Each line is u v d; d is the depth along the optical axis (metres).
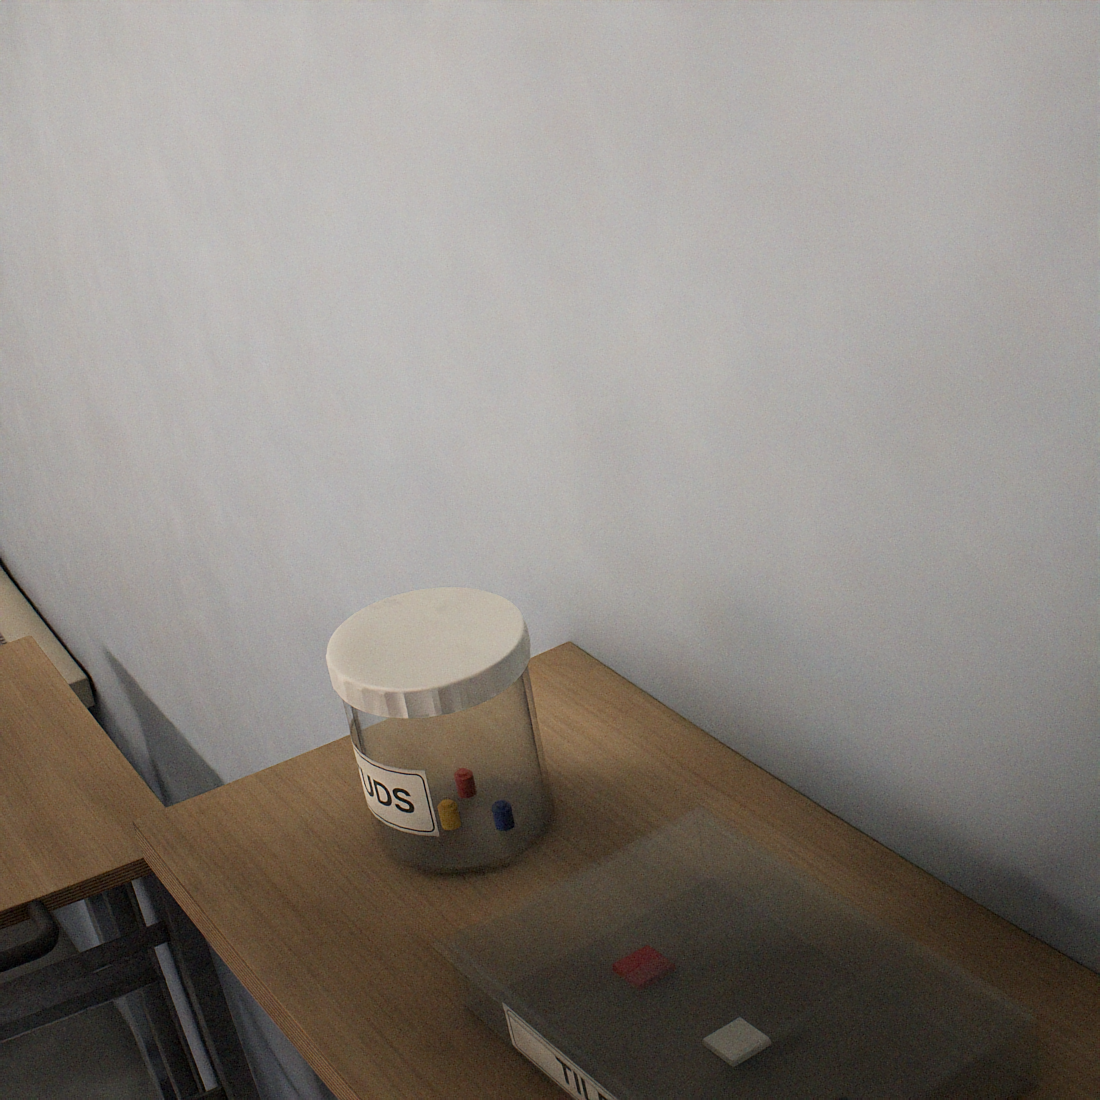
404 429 0.953
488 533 0.899
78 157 1.344
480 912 0.663
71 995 1.686
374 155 0.900
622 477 0.773
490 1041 0.590
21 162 1.497
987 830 0.618
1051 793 0.584
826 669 0.679
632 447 0.760
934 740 0.632
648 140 0.695
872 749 0.666
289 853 0.710
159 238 1.222
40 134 1.422
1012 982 0.586
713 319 0.687
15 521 1.948
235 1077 1.505
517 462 0.852
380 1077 0.575
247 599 1.272
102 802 1.443
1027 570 0.571
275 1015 0.629
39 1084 2.357
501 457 0.865
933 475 0.600
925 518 0.609
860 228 0.603
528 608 0.883
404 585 1.011
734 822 0.702
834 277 0.620
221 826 0.731
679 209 0.689
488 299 0.835
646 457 0.752
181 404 1.278
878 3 0.570
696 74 0.659
